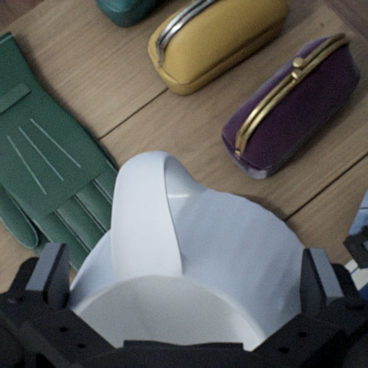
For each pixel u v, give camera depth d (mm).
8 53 688
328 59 589
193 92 674
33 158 657
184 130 671
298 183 647
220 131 668
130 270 232
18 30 715
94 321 309
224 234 251
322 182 646
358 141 656
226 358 182
